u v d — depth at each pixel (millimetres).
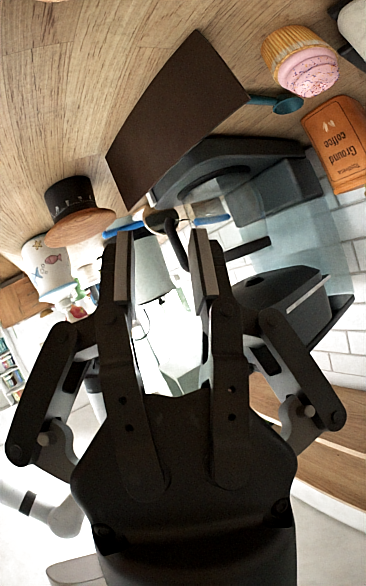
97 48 85
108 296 94
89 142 189
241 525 55
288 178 354
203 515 58
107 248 104
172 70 122
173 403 75
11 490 348
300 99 196
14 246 333
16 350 3527
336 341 582
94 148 203
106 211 247
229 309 90
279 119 273
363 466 543
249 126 277
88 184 254
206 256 103
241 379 76
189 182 326
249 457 62
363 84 182
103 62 100
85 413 3697
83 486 57
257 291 330
